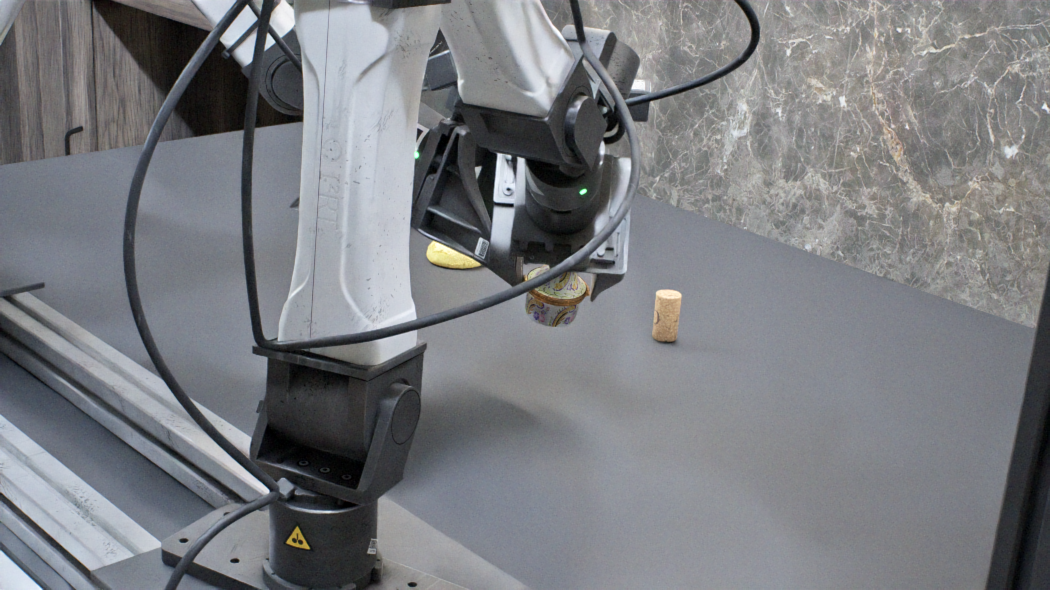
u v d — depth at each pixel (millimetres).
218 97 3330
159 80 3212
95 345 1198
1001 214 1483
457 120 1213
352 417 807
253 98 773
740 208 1731
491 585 882
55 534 938
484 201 1266
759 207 1710
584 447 1168
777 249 1671
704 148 1754
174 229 1610
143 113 3208
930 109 1518
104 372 1150
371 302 797
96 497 965
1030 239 1465
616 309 1461
